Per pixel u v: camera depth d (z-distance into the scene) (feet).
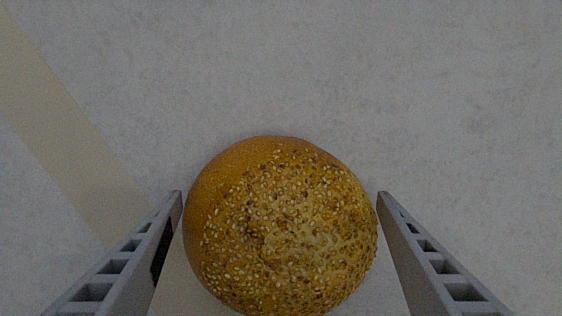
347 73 0.539
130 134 0.545
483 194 0.560
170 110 0.542
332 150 0.551
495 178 0.558
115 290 0.322
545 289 0.578
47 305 0.572
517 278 0.575
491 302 0.312
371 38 0.534
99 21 0.528
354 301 0.577
